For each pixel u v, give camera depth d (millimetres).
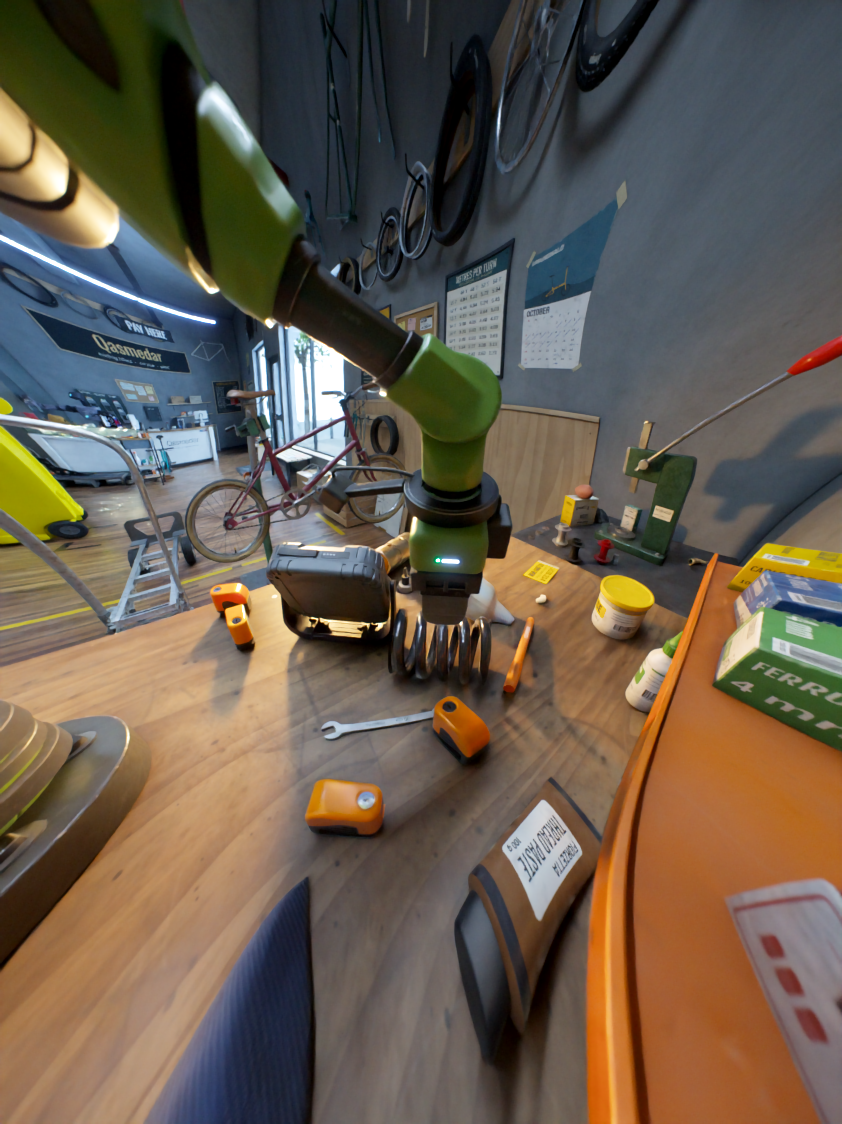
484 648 344
